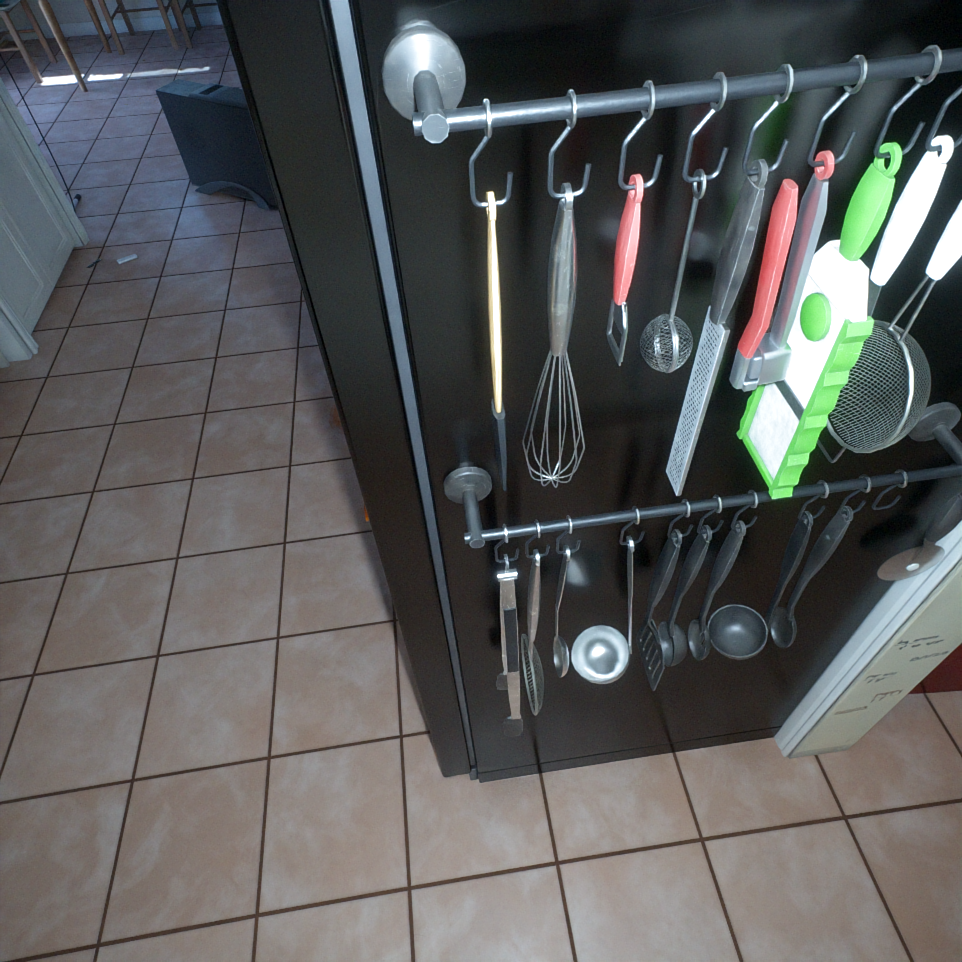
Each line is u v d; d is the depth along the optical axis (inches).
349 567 78.09
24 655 72.84
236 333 108.68
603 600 39.01
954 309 25.76
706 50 17.75
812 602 42.79
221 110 123.77
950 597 40.56
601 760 60.99
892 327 23.42
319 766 63.63
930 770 61.02
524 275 22.01
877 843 57.48
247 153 128.05
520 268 21.79
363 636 72.21
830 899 55.06
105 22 209.50
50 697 69.57
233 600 75.96
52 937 56.06
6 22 175.36
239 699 68.33
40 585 78.62
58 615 75.86
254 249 125.33
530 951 53.67
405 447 27.28
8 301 104.77
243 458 90.38
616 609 40.04
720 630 38.96
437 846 58.75
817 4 17.34
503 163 19.19
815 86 15.72
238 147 128.08
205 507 85.09
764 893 55.48
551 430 27.69
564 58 17.41
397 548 32.41
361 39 16.52
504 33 16.81
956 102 19.77
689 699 52.61
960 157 21.09
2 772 64.99
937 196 21.99
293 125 17.71
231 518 83.72
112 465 90.68
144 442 93.27
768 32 17.65
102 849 60.06
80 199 141.09
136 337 109.17
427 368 24.36
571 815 59.83
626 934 54.09
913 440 31.54
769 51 17.99
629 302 23.40
